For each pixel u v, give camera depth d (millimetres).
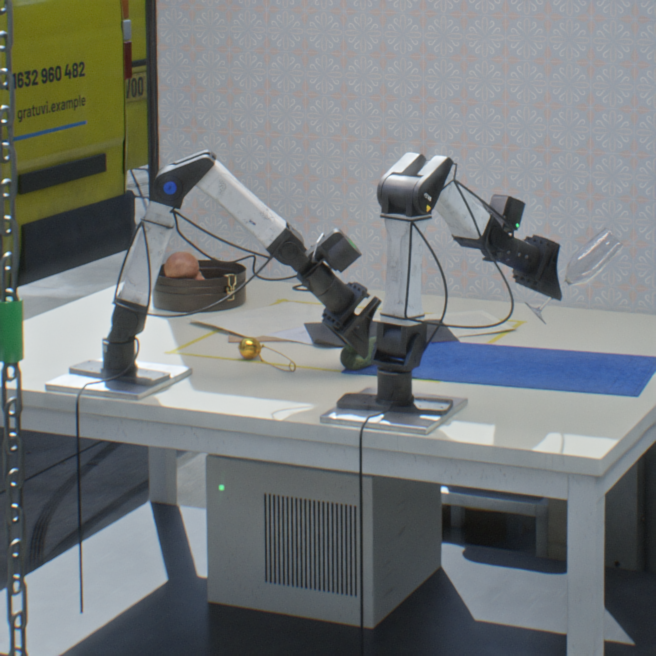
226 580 3941
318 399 3478
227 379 3617
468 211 3495
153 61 4520
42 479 5502
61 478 5511
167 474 4572
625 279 4137
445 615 3886
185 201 4545
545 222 4196
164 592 4016
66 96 6823
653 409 3425
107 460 5676
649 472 4290
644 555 4306
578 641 3182
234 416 3385
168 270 4159
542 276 3651
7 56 1530
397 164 3418
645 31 4067
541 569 4137
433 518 4105
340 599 3841
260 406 3435
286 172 4432
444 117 4265
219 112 4486
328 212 4400
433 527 4107
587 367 3677
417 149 4298
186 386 3569
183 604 3950
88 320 4093
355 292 3634
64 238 6833
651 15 4058
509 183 4220
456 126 4256
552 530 4328
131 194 7274
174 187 3528
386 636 3781
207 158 3527
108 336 3554
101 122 7043
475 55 4222
